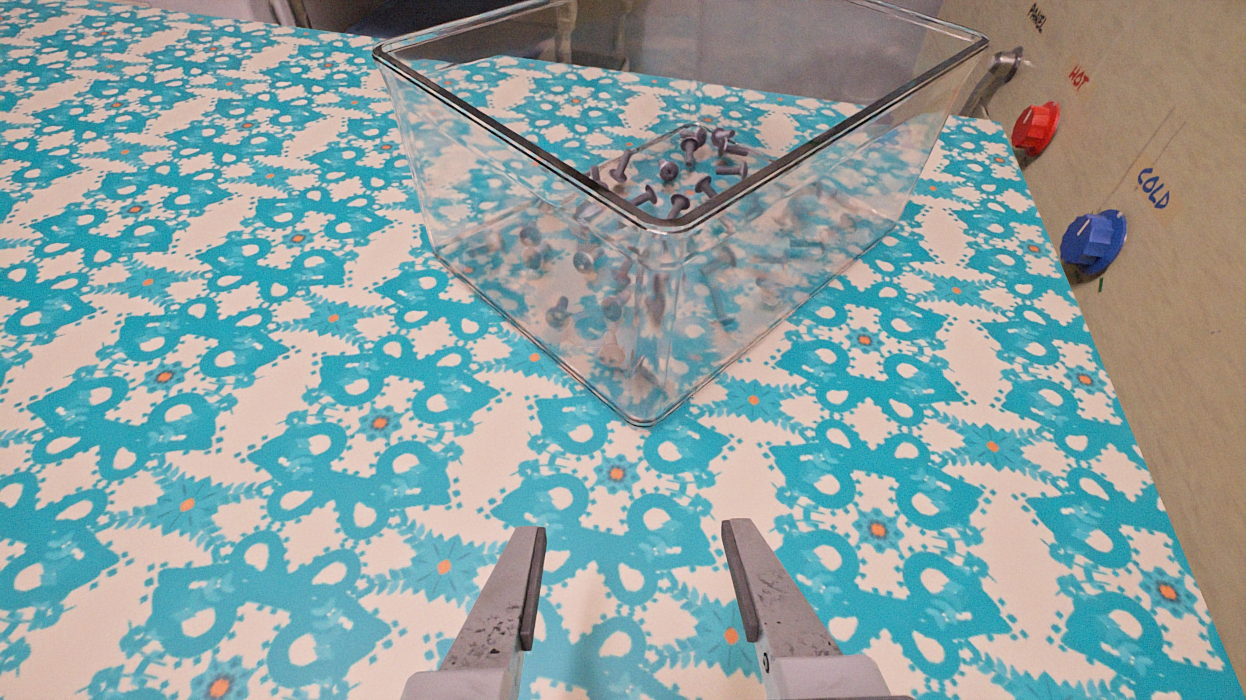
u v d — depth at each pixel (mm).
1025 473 271
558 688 206
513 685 102
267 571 229
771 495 259
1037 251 383
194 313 318
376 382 292
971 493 263
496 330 318
